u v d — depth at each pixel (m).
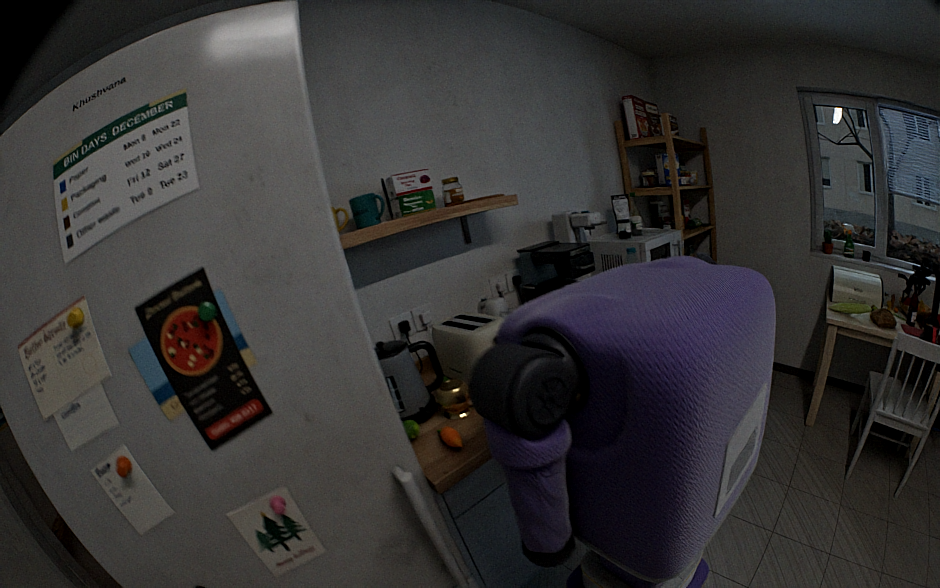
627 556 0.473
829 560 0.937
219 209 0.297
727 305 0.373
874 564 0.778
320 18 0.666
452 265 1.302
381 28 0.815
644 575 0.466
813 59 0.986
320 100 0.805
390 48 0.871
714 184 2.067
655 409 0.334
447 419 0.986
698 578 0.785
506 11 1.082
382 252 1.109
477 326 1.062
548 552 0.515
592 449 0.457
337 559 0.504
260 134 0.299
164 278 0.271
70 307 0.178
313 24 0.663
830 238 1.586
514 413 0.373
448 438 0.837
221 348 0.339
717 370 0.329
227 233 0.313
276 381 0.398
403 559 0.600
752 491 1.445
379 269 1.118
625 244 1.542
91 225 0.177
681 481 0.357
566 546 0.528
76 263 0.174
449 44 0.999
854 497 1.126
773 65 1.235
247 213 0.323
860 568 0.811
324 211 0.388
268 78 0.274
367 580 0.553
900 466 1.091
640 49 1.660
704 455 0.354
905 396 1.013
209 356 0.329
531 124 1.365
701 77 1.671
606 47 1.550
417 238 1.180
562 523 0.492
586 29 1.386
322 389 0.444
